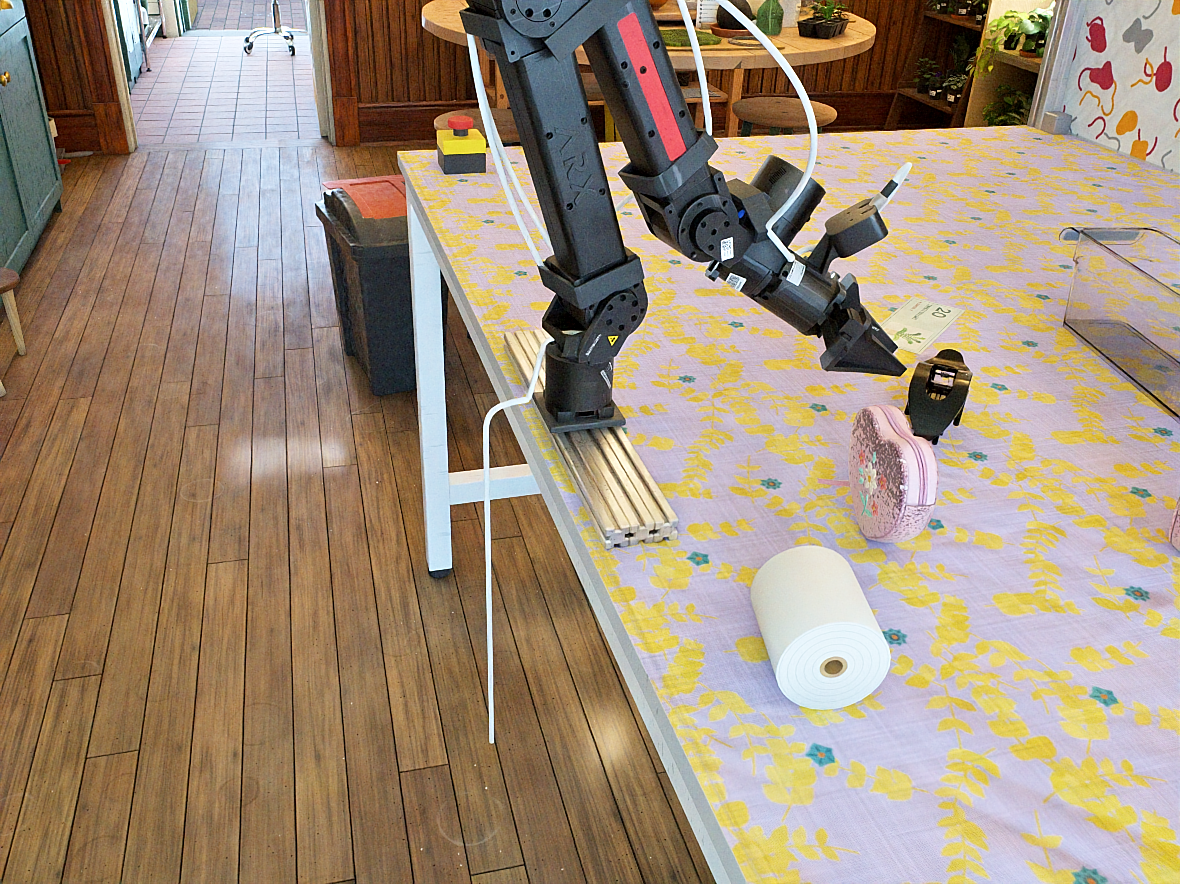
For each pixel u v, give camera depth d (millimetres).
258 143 5096
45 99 4692
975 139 1997
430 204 1549
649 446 956
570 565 2241
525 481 2131
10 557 2205
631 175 889
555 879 1568
